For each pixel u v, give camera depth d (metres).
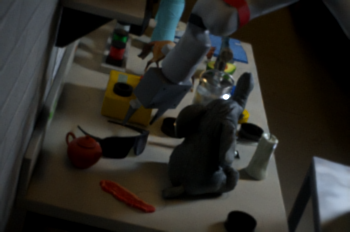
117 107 1.898
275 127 4.260
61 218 1.537
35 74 1.319
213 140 1.653
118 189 1.621
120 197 1.596
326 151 4.162
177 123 1.644
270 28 5.856
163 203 1.637
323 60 5.525
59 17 1.528
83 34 1.549
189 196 1.691
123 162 1.745
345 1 1.709
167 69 1.638
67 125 1.827
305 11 6.439
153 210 1.592
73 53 2.074
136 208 1.589
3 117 1.008
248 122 2.118
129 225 1.542
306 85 4.975
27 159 1.469
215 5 1.562
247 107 2.207
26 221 1.549
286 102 4.625
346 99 4.951
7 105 1.021
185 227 1.578
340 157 4.142
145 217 1.572
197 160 1.648
